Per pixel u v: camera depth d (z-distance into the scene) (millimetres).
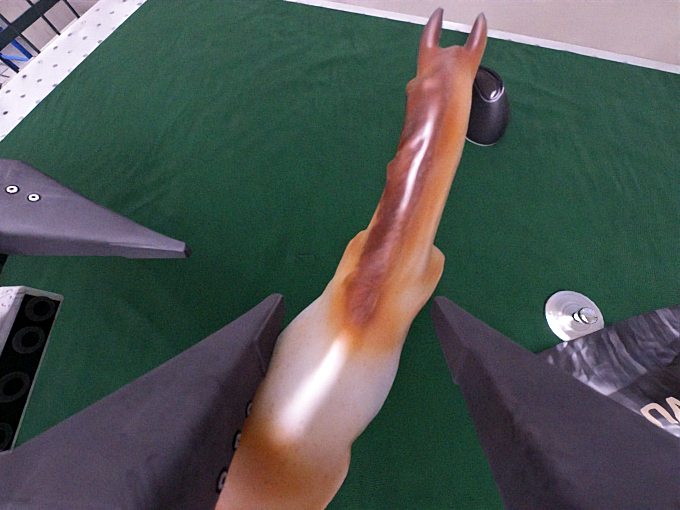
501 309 318
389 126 428
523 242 345
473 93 374
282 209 388
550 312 306
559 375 59
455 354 77
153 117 476
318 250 362
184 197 409
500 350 68
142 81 513
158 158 440
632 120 400
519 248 342
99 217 114
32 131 488
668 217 342
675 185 357
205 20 569
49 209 108
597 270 326
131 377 321
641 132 391
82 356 334
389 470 271
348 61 489
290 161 418
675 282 314
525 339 304
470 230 356
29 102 520
